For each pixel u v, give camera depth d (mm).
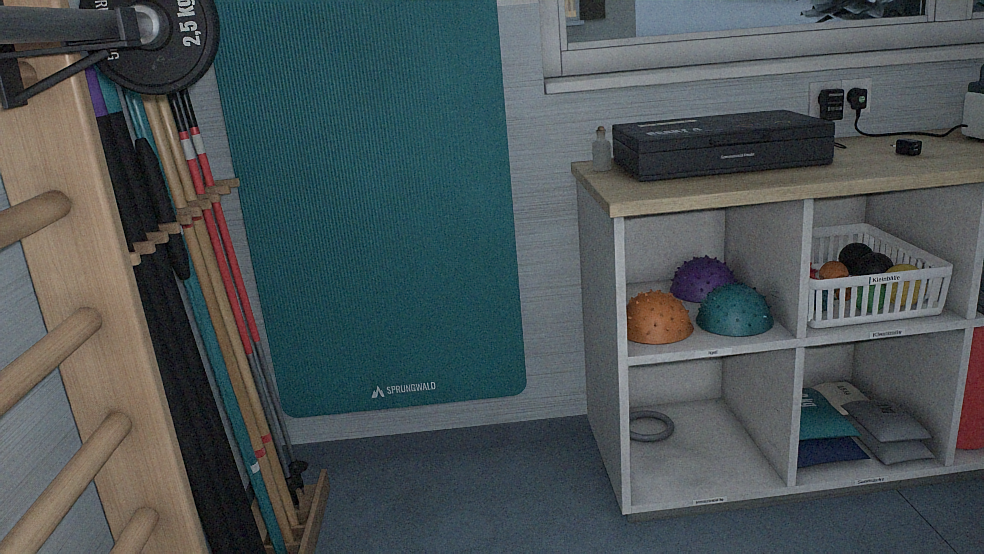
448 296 1696
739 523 1560
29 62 802
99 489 982
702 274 1652
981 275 1557
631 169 1492
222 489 1254
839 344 1899
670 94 1678
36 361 761
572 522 1616
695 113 1695
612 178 1501
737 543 1502
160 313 1143
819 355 1906
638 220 1759
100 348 916
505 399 1907
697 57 1781
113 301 897
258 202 1601
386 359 1739
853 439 1686
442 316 1712
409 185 1608
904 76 1693
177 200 1318
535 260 1789
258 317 1796
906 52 1694
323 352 1724
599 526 1595
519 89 1655
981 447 1597
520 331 1735
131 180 1129
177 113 1396
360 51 1511
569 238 1776
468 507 1700
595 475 1775
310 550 1556
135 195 1137
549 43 1751
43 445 948
